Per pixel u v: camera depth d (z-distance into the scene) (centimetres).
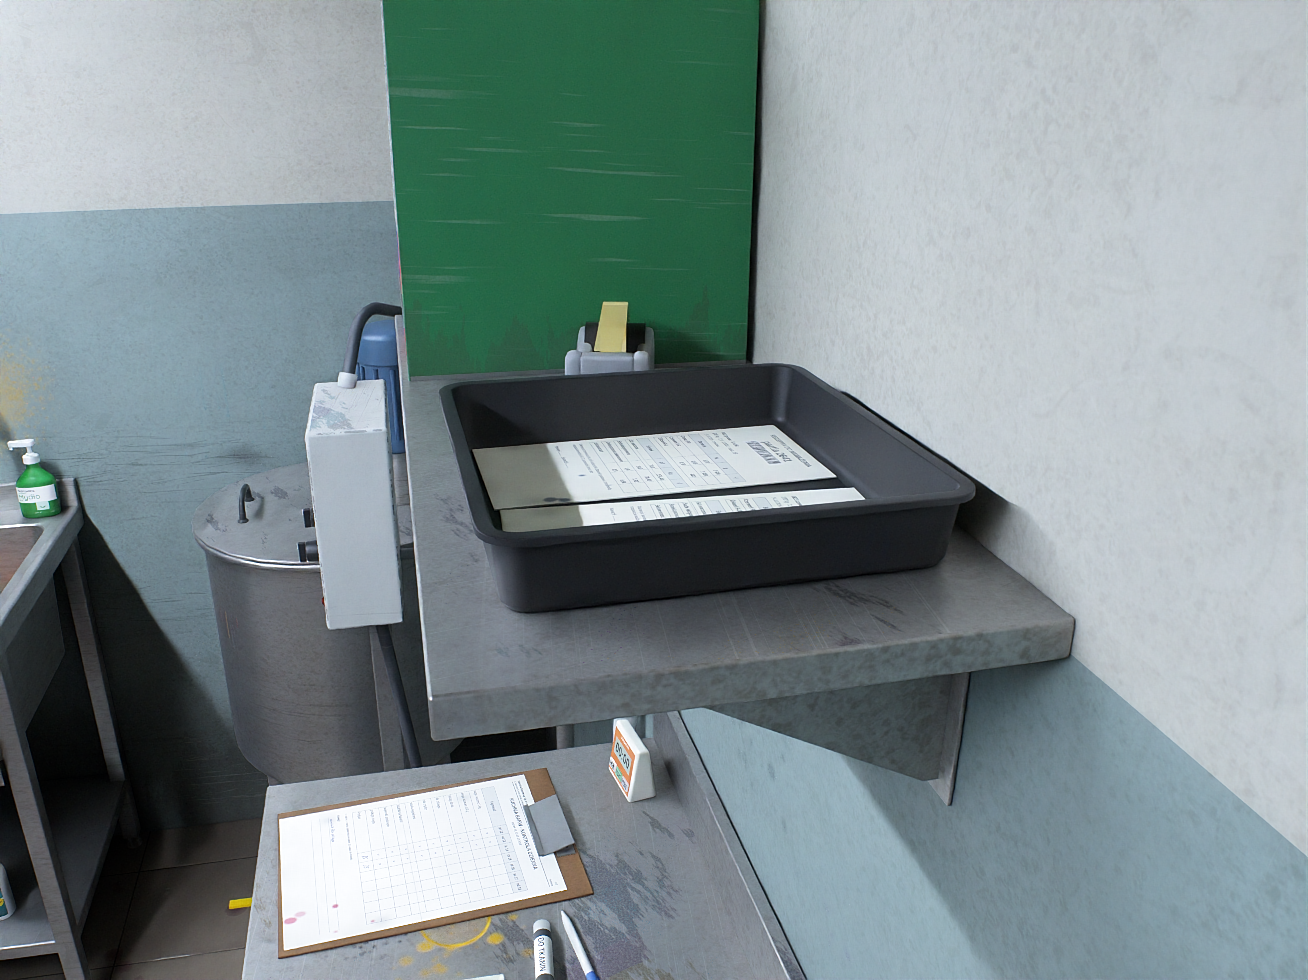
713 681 46.2
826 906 85.9
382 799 125.8
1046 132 49.2
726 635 48.2
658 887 113.1
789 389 74.5
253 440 232.8
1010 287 53.3
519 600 49.1
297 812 123.3
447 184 81.6
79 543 231.6
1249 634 39.4
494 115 80.5
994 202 54.0
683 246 87.5
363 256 224.5
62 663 240.4
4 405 217.6
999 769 58.0
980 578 53.8
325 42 207.9
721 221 87.5
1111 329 45.9
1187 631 42.7
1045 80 48.9
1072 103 47.1
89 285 213.4
